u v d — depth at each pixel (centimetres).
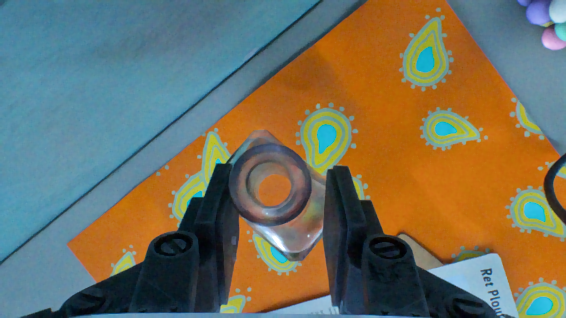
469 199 28.5
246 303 31.6
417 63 27.8
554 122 27.4
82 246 33.0
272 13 23.9
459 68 27.6
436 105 28.0
